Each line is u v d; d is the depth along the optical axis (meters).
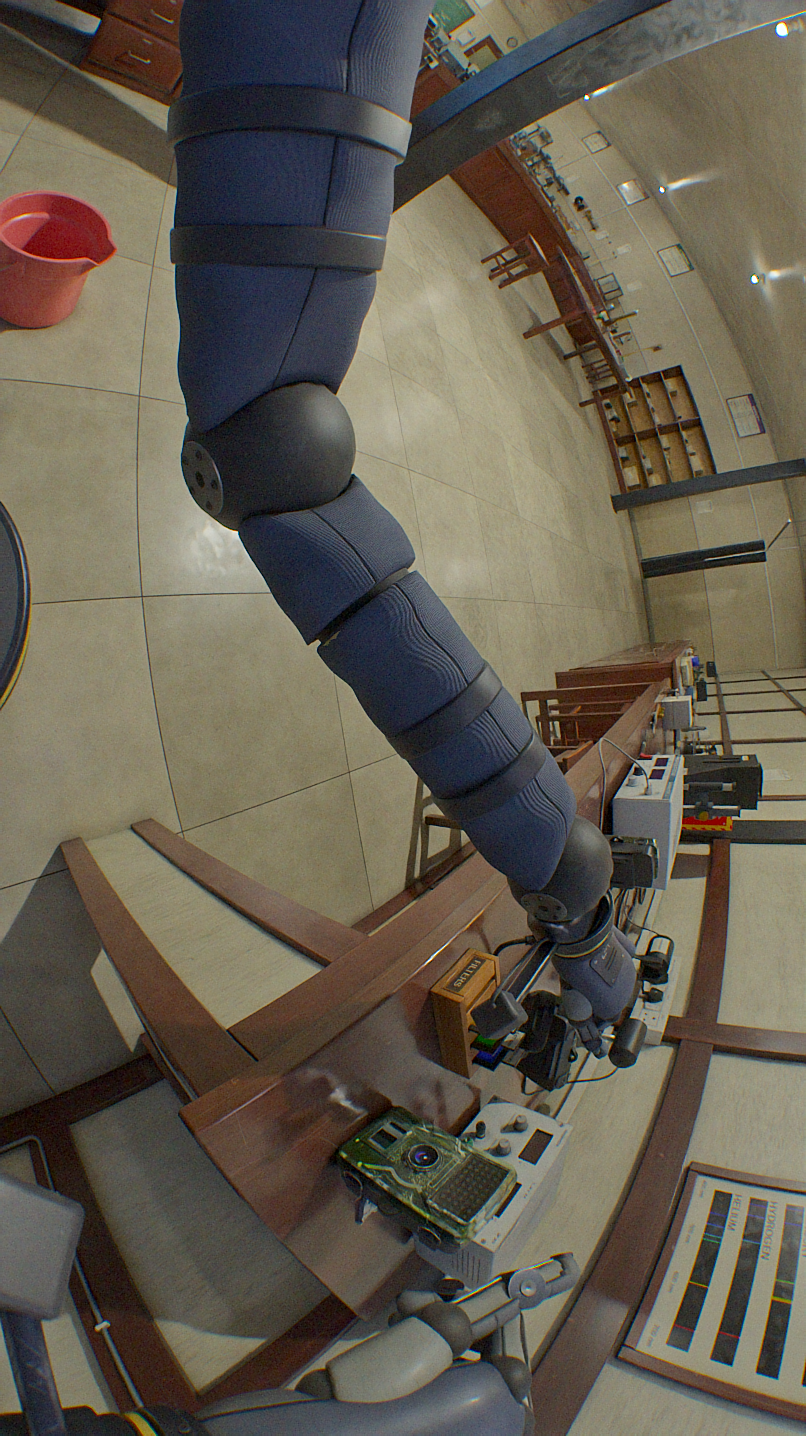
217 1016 0.309
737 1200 0.257
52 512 0.768
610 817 0.806
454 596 1.975
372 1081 0.274
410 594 0.206
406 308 1.914
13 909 0.653
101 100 0.496
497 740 0.213
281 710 1.248
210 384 0.139
